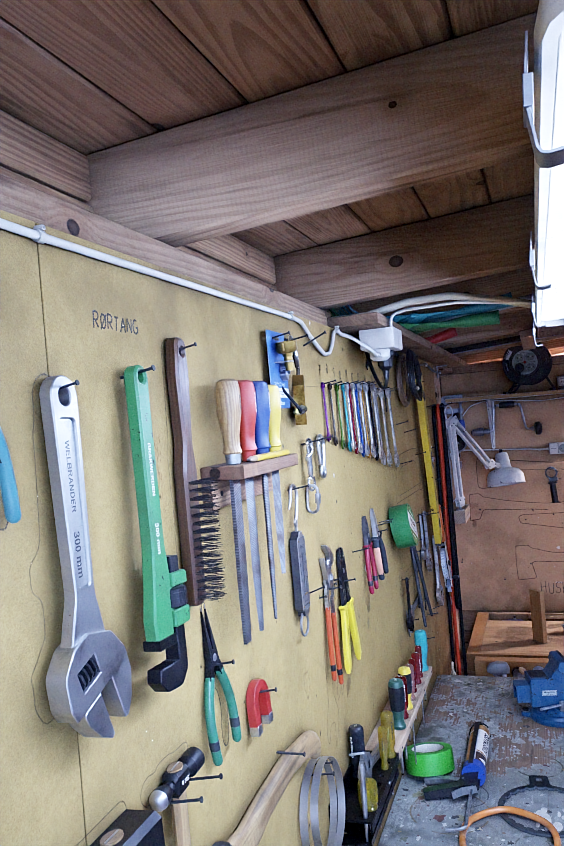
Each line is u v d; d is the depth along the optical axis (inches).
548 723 77.88
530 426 142.22
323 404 53.83
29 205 24.11
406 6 26.57
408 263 55.83
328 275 57.85
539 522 142.27
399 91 29.91
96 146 34.09
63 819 22.68
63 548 22.70
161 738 28.56
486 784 67.06
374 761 53.72
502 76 28.63
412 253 55.71
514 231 53.32
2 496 20.84
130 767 26.38
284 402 43.82
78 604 22.69
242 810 35.19
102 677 23.21
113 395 27.10
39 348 23.23
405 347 81.75
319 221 51.71
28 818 21.22
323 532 51.42
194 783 30.84
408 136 29.85
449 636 109.43
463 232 54.47
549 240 28.21
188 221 33.09
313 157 31.15
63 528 22.66
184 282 32.59
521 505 143.23
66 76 27.69
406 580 76.93
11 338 22.02
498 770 69.44
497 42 28.65
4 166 29.46
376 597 65.56
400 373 81.14
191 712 31.04
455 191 49.62
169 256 33.33
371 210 50.93
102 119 31.54
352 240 57.15
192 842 30.31
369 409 65.25
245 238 53.00
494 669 106.14
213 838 32.12
